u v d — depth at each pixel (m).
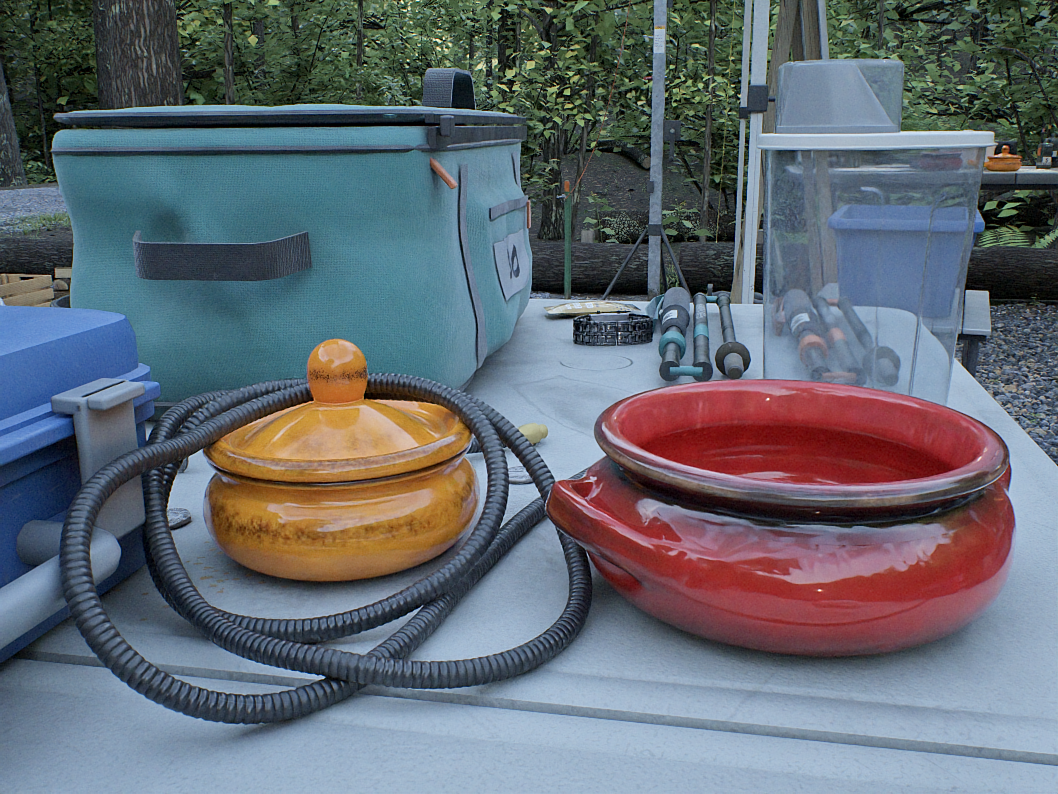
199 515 0.570
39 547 0.400
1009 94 7.600
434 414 0.547
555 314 1.168
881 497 0.377
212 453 0.476
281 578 0.489
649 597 0.415
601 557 0.412
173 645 0.427
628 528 0.407
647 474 0.412
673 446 0.544
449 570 0.441
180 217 0.693
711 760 0.348
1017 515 0.559
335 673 0.375
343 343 0.501
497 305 0.831
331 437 0.483
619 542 0.406
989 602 0.410
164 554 0.435
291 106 0.683
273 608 0.459
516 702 0.388
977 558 0.399
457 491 0.495
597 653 0.417
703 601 0.395
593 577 0.487
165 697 0.348
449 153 0.735
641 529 0.409
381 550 0.464
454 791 0.331
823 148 0.610
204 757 0.351
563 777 0.338
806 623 0.384
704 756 0.349
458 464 0.512
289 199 0.679
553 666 0.408
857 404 0.521
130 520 0.437
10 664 0.413
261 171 0.677
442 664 0.381
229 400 0.510
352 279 0.686
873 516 0.387
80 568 0.360
